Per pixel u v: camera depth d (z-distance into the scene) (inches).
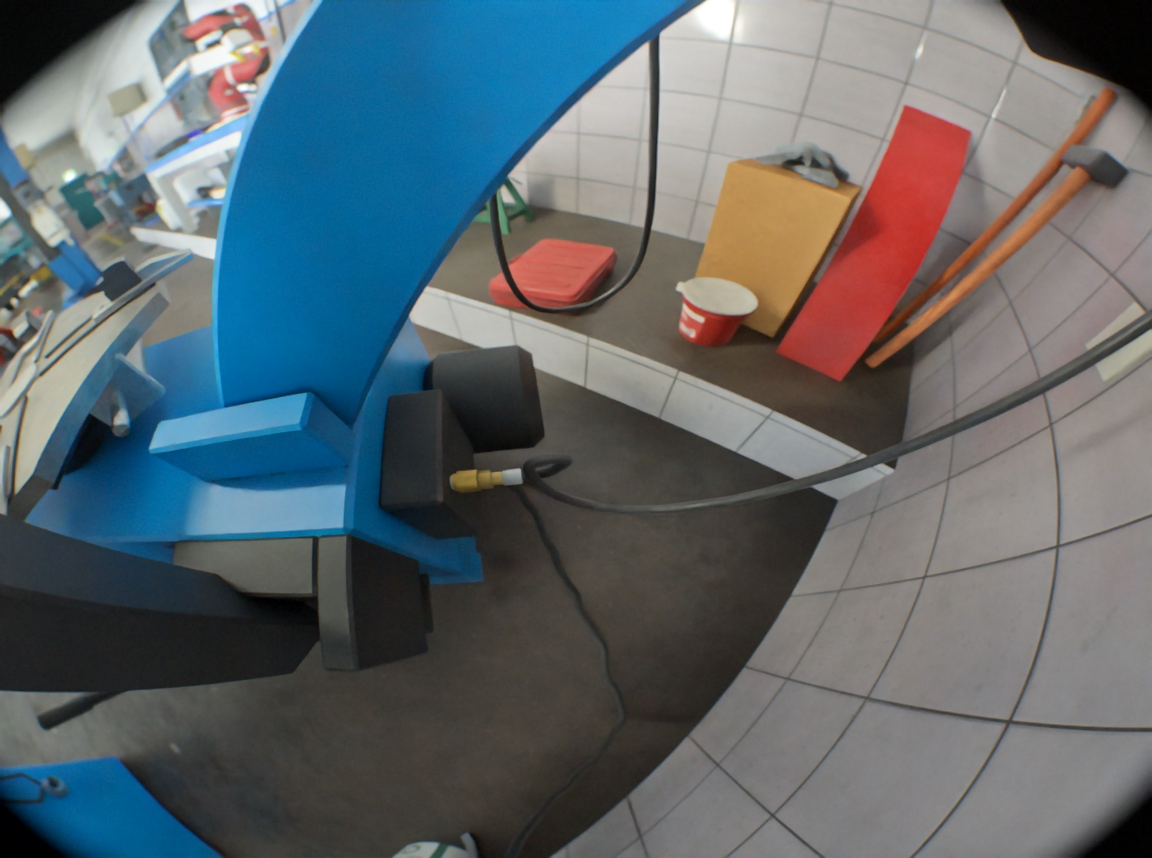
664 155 32.49
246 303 6.74
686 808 13.71
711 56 17.92
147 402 11.86
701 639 26.75
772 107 21.34
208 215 67.45
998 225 15.43
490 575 29.53
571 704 24.09
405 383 18.92
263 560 10.30
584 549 30.76
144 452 12.37
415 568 15.81
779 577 29.21
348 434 12.08
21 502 5.82
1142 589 3.56
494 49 2.75
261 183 4.16
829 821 6.76
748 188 20.96
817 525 31.56
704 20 13.62
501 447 24.36
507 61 3.01
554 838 16.95
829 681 15.51
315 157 4.04
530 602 28.44
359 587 10.61
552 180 42.36
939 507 17.41
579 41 2.72
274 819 14.76
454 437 17.60
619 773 20.72
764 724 16.72
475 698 24.16
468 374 21.55
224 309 6.68
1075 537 7.31
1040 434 11.48
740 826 9.60
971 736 5.81
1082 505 7.58
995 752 4.47
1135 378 5.97
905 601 15.14
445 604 28.16
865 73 12.99
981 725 5.86
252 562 10.23
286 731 20.82
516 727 22.95
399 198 5.35
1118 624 3.78
